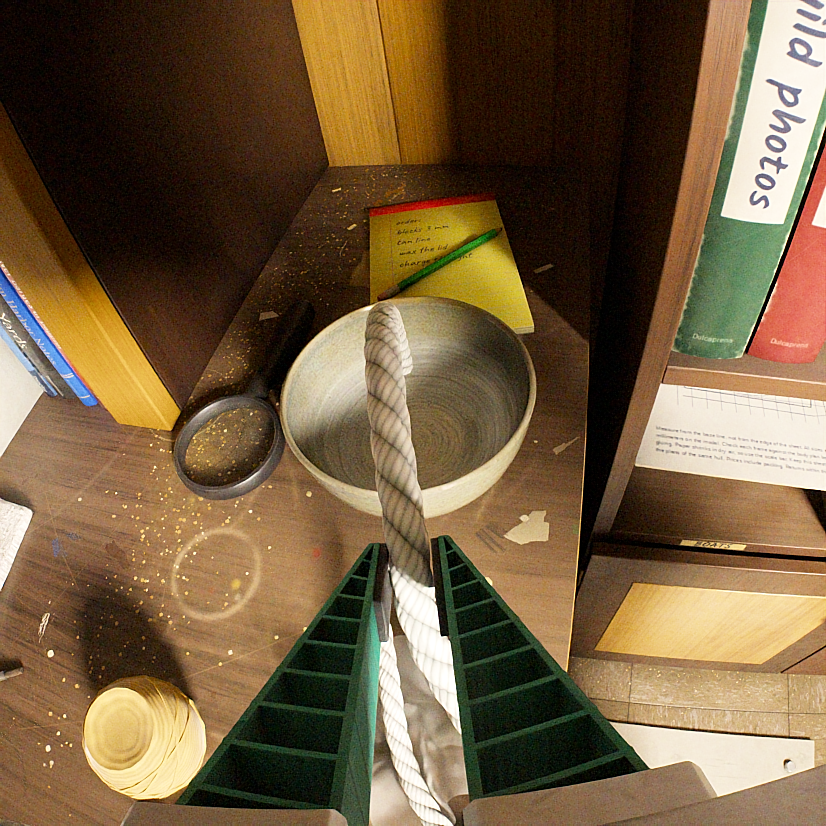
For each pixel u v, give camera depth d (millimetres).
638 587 605
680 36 247
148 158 350
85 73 277
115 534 369
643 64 381
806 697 831
